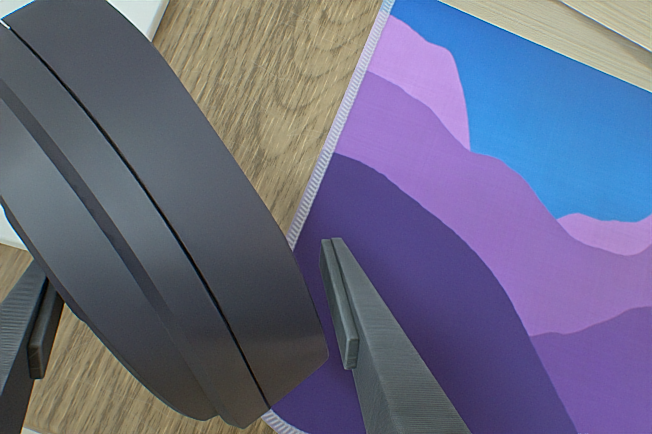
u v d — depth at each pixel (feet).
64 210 0.383
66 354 0.787
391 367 0.372
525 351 0.818
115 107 0.382
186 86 0.921
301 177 0.886
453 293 0.838
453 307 0.831
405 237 0.859
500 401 0.796
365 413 0.394
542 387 0.805
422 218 0.870
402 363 0.375
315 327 0.438
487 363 0.810
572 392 0.805
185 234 0.381
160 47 0.940
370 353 0.383
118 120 0.380
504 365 0.811
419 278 0.842
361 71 0.942
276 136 0.904
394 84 0.938
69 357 0.786
